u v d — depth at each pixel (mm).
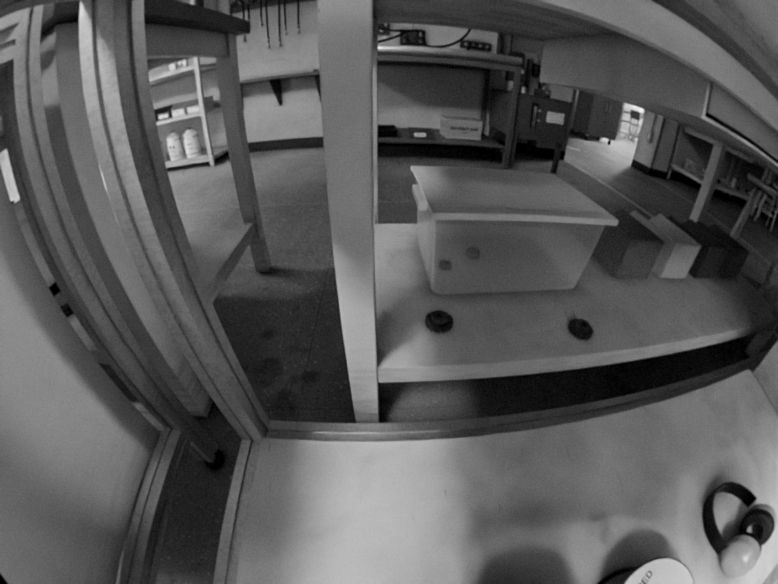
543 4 220
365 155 304
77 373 263
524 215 543
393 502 356
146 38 343
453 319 614
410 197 1726
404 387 736
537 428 440
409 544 310
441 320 579
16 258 174
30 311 196
